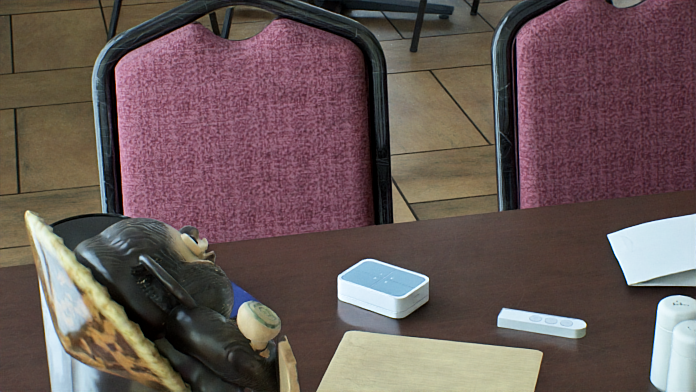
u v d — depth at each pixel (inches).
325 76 78.04
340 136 78.77
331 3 193.01
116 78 76.97
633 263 63.61
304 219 79.36
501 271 64.19
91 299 41.15
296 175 78.85
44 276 43.06
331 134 78.68
